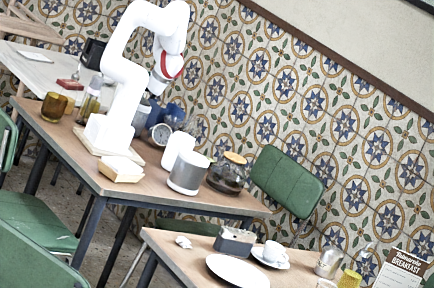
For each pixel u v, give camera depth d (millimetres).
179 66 3884
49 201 5236
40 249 2593
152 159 3832
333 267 3337
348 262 4128
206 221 4840
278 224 4473
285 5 4667
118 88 4054
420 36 4031
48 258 2577
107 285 4590
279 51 4649
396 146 4038
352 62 4281
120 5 5614
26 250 2614
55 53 4741
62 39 4828
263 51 4731
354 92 4259
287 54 4606
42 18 5427
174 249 3116
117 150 3704
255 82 4739
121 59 3698
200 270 3039
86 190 5569
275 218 4494
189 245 3160
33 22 4927
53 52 4744
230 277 3060
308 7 4550
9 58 4383
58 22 5480
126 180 3485
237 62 4857
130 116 3704
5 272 2665
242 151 4730
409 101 4008
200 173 3584
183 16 3723
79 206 5324
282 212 4467
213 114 4929
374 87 4178
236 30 4900
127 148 3743
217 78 4949
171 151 3749
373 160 4119
